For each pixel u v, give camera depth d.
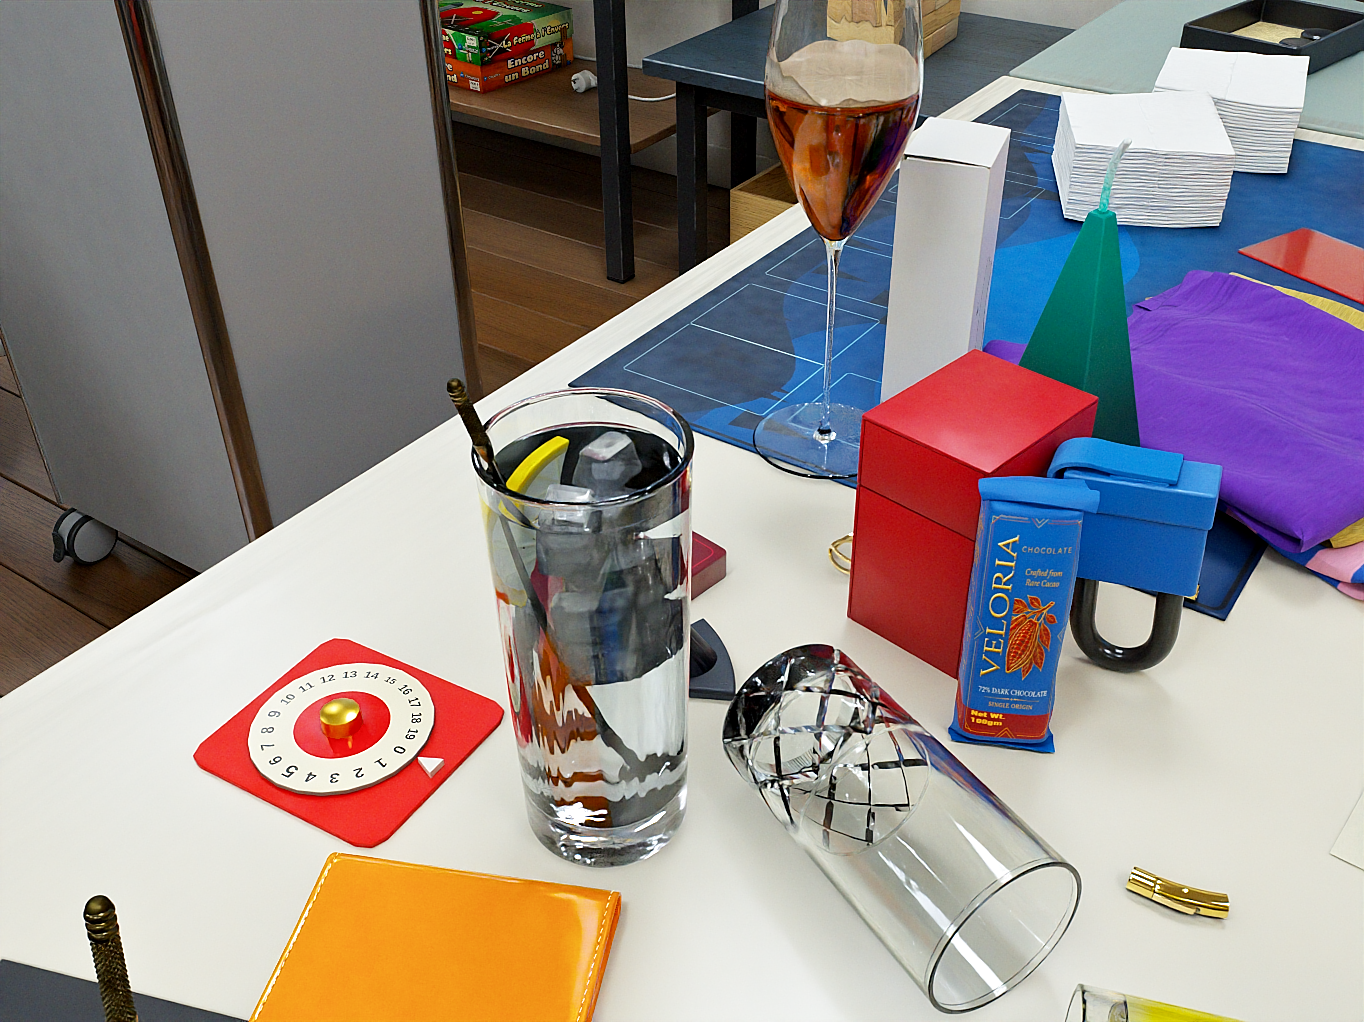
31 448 2.074
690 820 0.470
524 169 3.033
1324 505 0.562
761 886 0.446
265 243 1.414
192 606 0.573
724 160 2.889
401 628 0.559
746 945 0.427
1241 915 0.434
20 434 2.109
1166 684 0.525
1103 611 0.562
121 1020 0.214
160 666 0.541
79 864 0.458
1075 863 0.453
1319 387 0.666
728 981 0.416
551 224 2.772
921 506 0.501
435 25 1.509
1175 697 0.519
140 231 1.358
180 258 1.332
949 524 0.495
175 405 1.491
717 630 0.555
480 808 0.476
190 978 0.420
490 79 2.657
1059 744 0.499
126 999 0.214
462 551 0.603
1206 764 0.490
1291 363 0.681
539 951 0.414
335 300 1.524
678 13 2.784
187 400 1.470
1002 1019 0.404
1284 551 0.584
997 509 0.437
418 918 0.424
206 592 0.580
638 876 0.450
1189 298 0.754
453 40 2.632
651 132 2.463
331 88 1.422
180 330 1.407
